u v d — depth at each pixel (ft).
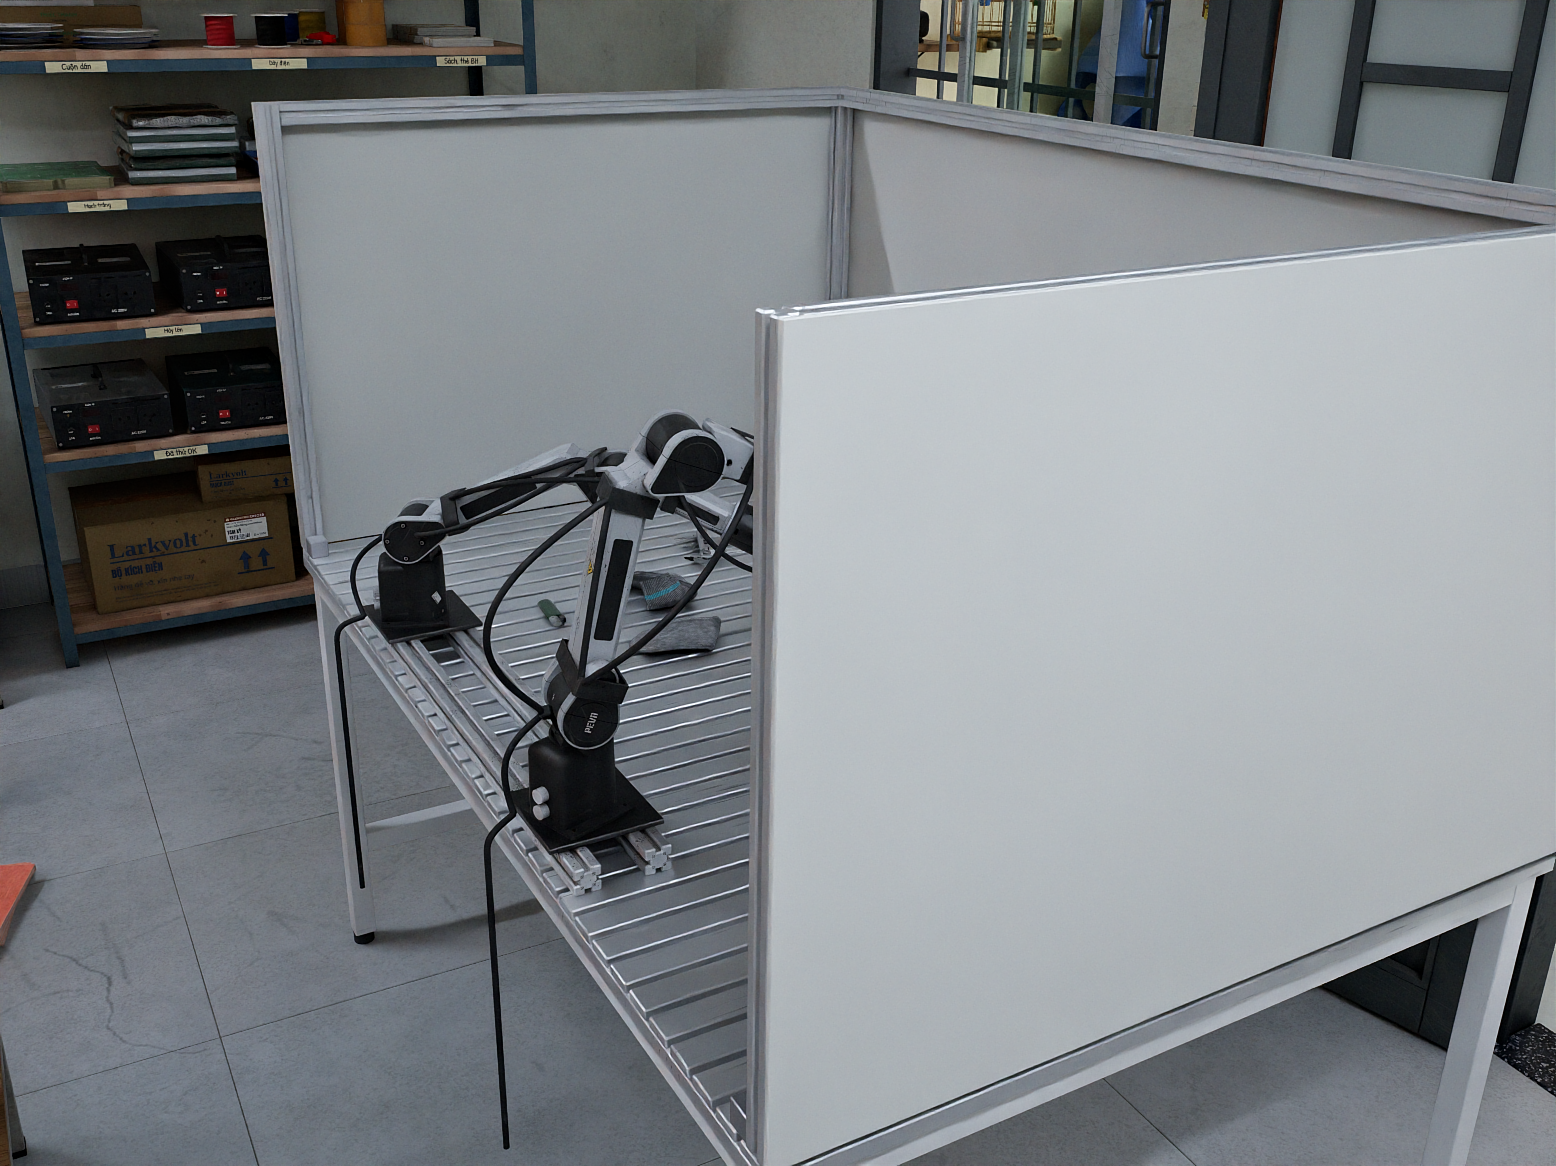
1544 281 4.166
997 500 3.440
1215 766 4.177
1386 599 4.306
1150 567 3.771
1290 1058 7.877
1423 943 7.919
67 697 11.409
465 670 6.500
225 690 11.561
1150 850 4.161
